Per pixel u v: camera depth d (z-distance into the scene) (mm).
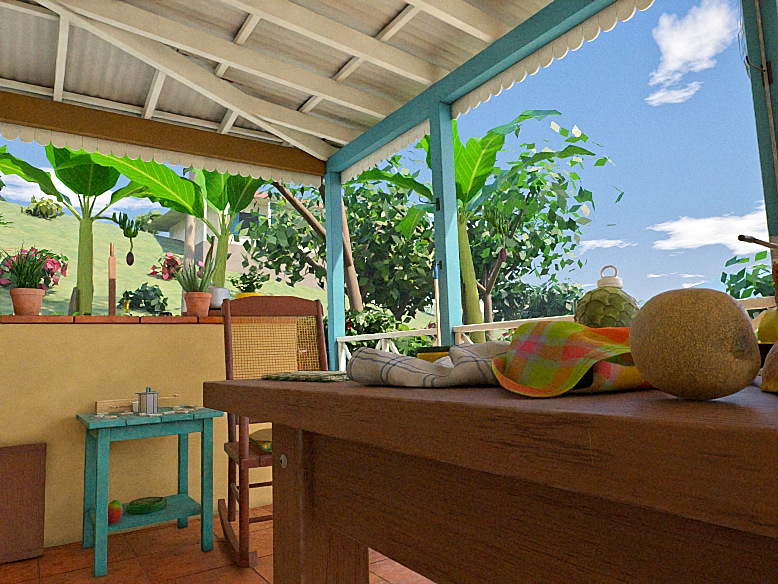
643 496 177
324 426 368
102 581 1932
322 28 3315
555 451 207
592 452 194
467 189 7485
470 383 353
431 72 3780
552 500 283
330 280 4973
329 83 4022
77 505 2395
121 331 2571
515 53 3162
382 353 411
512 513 305
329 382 494
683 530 226
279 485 554
